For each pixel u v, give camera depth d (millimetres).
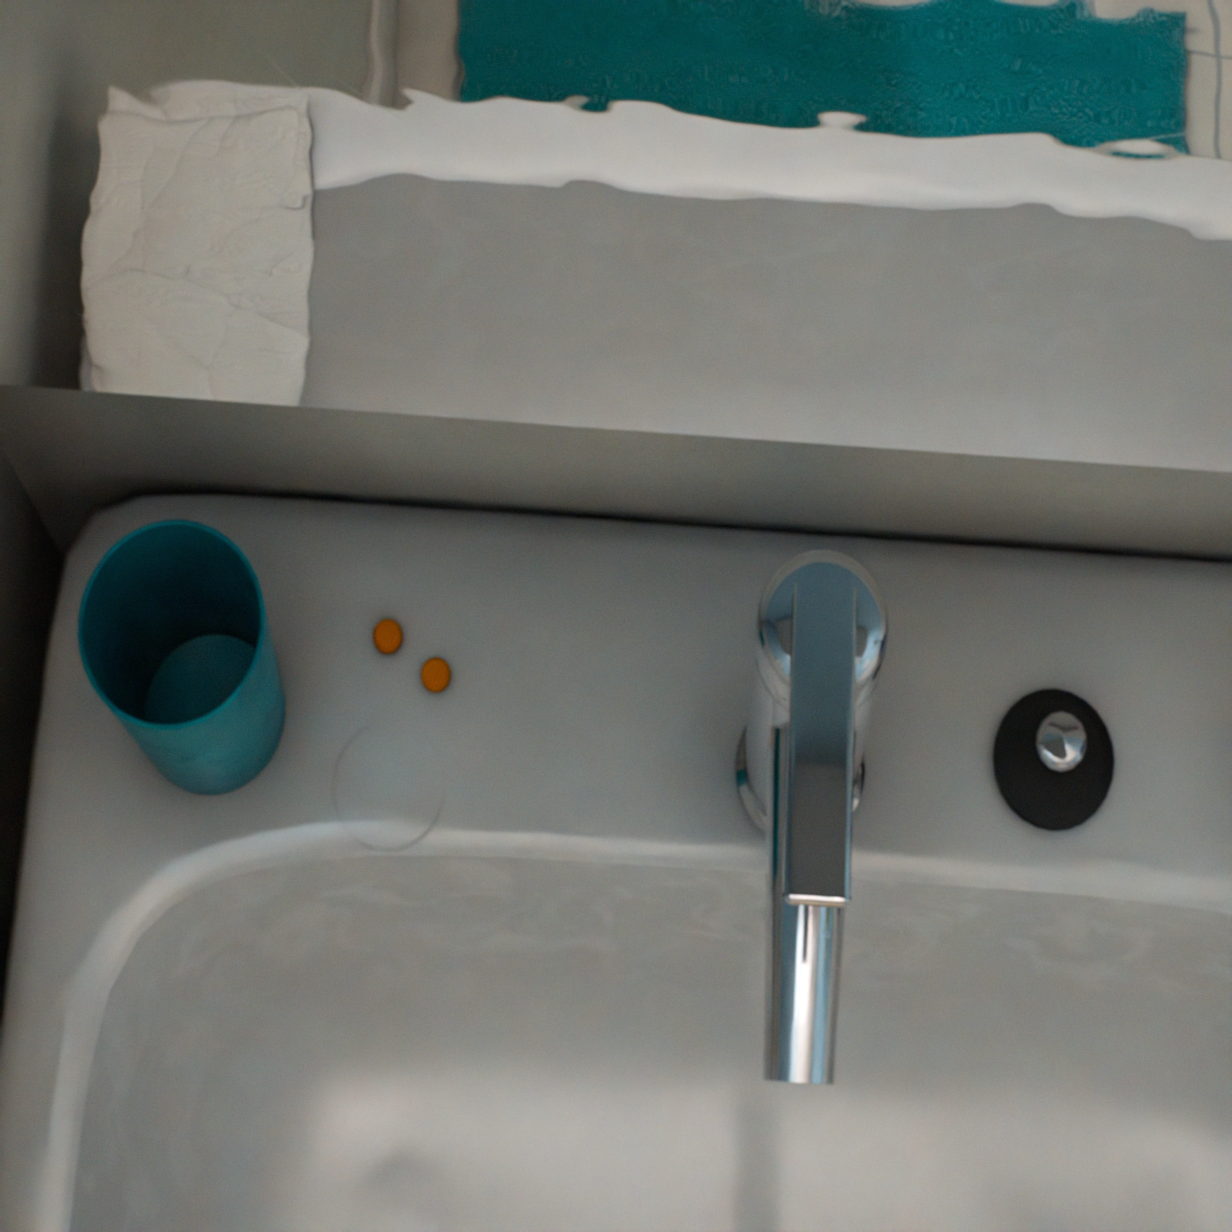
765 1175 1074
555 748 975
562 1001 1073
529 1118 1074
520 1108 1075
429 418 937
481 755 973
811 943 856
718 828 970
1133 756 984
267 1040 1056
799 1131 1078
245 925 999
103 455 982
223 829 962
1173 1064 1078
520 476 978
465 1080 1075
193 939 985
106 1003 947
